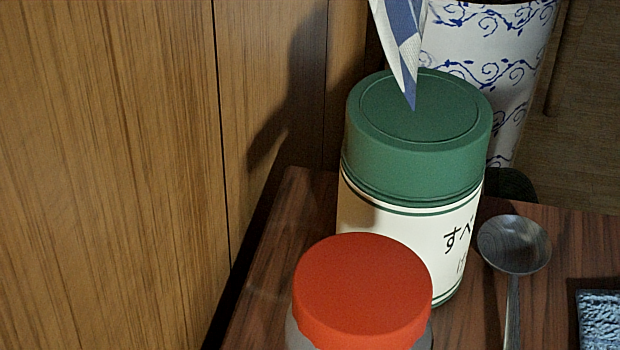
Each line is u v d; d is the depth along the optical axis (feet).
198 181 1.329
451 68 2.993
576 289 1.578
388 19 0.693
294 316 1.108
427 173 1.286
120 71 0.939
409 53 0.748
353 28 3.110
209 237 1.454
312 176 1.817
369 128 1.303
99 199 0.936
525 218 1.638
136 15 0.960
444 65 2.995
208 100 1.314
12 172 0.731
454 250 1.439
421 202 1.327
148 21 1.001
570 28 4.237
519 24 2.864
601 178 4.227
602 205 4.066
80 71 0.836
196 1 1.175
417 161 1.269
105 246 0.976
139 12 0.968
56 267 0.851
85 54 0.841
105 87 0.904
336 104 2.954
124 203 1.016
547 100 4.578
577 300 1.541
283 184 1.794
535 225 1.629
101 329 1.004
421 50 3.013
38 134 0.768
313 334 1.066
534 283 1.587
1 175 0.713
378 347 1.042
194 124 1.258
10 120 0.714
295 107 2.120
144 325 1.168
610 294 1.545
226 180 1.513
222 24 1.326
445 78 1.417
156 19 1.027
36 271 0.807
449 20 2.865
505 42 2.903
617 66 5.065
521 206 1.758
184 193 1.262
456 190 1.332
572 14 4.186
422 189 1.309
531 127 4.552
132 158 1.019
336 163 3.243
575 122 4.600
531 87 3.182
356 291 1.084
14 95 0.714
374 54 4.179
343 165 1.399
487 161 3.318
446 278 1.483
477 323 1.507
